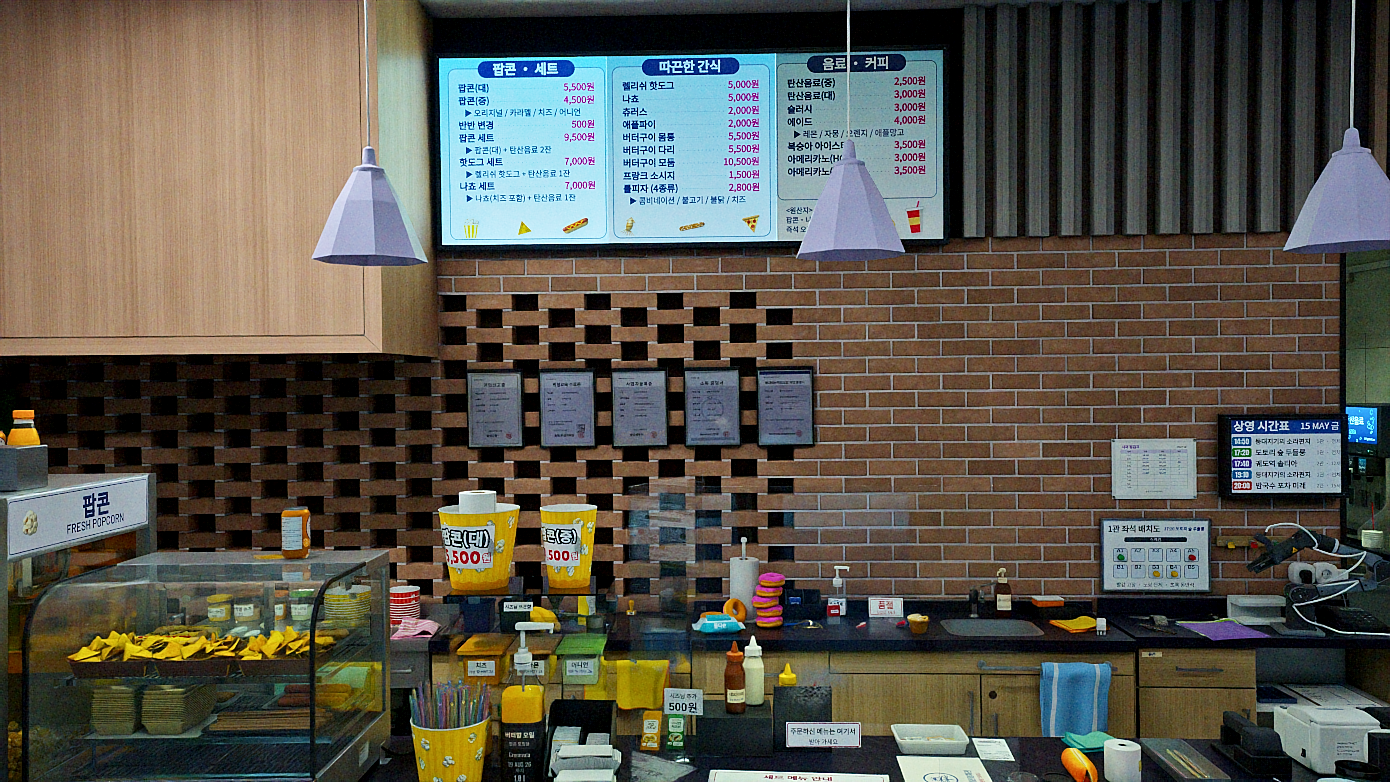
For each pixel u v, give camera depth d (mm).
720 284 4287
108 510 2579
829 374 4283
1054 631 3943
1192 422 4245
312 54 3620
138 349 3647
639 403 4288
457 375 4414
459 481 4328
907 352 4269
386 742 2694
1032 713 3835
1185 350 4239
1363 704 3923
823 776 2521
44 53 3646
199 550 4454
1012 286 4258
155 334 3648
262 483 4366
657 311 4296
